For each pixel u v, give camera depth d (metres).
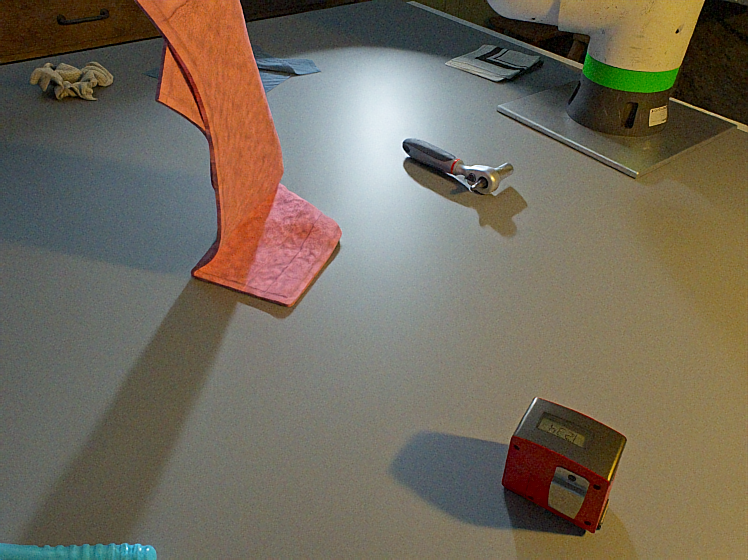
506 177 0.747
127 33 1.442
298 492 0.416
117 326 0.542
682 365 0.518
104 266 0.610
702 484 0.428
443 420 0.467
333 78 1.033
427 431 0.459
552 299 0.584
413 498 0.414
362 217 0.691
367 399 0.482
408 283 0.599
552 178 0.773
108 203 0.703
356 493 0.416
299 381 0.495
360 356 0.519
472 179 0.732
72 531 0.391
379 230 0.671
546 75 1.066
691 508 0.413
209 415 0.466
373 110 0.930
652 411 0.478
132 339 0.529
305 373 0.502
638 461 0.442
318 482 0.422
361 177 0.764
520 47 1.185
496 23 2.387
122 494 0.412
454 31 1.258
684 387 0.499
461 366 0.512
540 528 0.399
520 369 0.511
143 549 0.367
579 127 0.874
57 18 1.333
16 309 0.557
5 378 0.491
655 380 0.504
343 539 0.390
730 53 2.032
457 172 0.751
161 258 0.622
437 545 0.388
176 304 0.567
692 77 2.158
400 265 0.621
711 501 0.417
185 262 0.618
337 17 1.321
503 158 0.813
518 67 1.067
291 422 0.462
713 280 0.613
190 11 0.410
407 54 1.138
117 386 0.487
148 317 0.552
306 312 0.562
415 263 0.625
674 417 0.474
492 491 0.420
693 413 0.478
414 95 0.981
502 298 0.584
